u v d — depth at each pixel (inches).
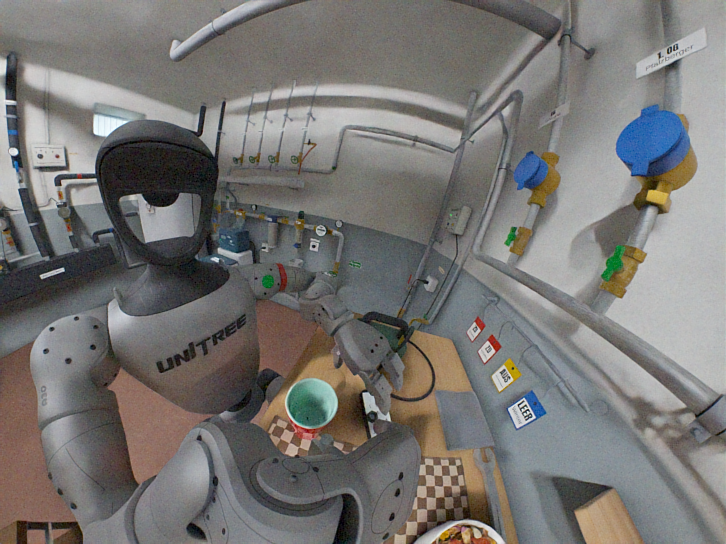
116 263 30.82
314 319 10.68
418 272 42.84
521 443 5.67
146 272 4.20
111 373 2.23
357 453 2.98
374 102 31.70
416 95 28.29
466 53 11.73
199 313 5.66
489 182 20.25
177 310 4.78
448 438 8.41
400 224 45.46
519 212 13.49
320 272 16.37
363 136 37.00
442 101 27.31
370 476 2.19
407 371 15.23
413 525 3.36
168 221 37.32
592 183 4.50
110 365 2.22
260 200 51.93
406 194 41.51
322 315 9.54
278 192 49.37
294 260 56.65
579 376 4.25
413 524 3.41
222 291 7.01
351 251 52.51
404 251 48.50
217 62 16.52
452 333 22.92
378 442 3.37
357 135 37.15
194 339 5.29
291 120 37.68
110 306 2.82
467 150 29.29
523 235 9.77
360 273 55.06
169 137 2.18
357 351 8.11
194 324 5.37
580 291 5.80
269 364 41.95
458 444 7.90
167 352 4.13
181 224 42.10
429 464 6.88
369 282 55.64
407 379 14.25
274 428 7.83
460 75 17.33
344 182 43.91
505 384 8.66
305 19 10.20
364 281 55.93
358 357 7.89
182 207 40.15
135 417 12.76
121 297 3.27
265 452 2.18
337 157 37.93
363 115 34.12
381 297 56.91
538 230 10.58
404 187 40.84
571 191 6.55
